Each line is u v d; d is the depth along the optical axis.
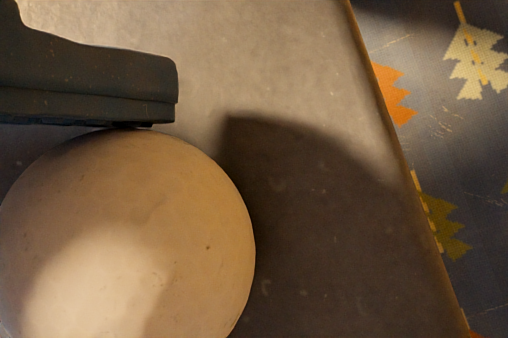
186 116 0.129
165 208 0.091
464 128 0.867
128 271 0.088
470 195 0.867
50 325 0.090
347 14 0.125
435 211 0.874
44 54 0.083
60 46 0.086
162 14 0.129
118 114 0.096
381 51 0.881
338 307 0.125
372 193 0.123
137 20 0.130
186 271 0.091
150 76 0.102
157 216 0.090
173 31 0.129
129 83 0.097
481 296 0.867
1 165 0.135
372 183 0.123
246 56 0.127
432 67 0.872
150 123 0.112
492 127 0.861
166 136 0.105
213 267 0.094
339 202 0.124
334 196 0.125
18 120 0.085
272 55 0.126
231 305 0.099
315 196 0.125
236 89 0.127
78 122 0.097
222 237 0.096
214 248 0.094
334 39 0.124
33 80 0.081
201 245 0.093
